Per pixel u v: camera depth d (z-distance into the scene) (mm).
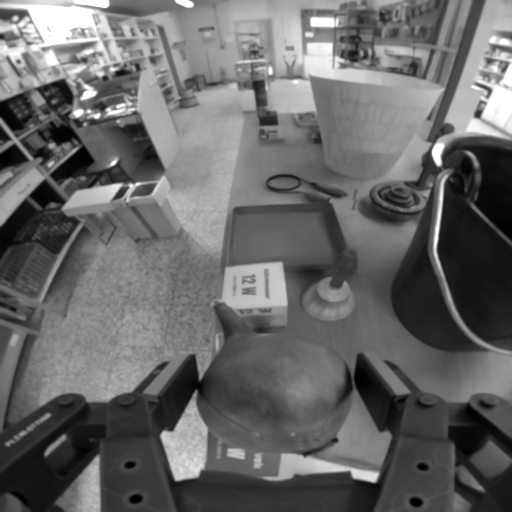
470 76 1601
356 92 336
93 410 55
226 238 466
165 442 841
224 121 3150
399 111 351
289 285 390
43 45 1037
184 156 2469
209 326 1228
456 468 174
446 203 158
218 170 2186
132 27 2103
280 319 296
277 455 154
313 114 892
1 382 889
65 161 1923
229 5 3525
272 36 4402
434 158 162
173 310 1300
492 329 160
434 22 1357
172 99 3861
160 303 1334
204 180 2092
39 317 1306
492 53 2361
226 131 2855
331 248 428
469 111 2004
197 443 840
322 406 74
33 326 1262
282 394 75
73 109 1610
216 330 350
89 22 1374
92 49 1589
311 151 669
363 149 466
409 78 412
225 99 4161
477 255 139
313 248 431
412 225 453
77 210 1293
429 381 269
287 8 3617
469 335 164
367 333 327
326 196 487
